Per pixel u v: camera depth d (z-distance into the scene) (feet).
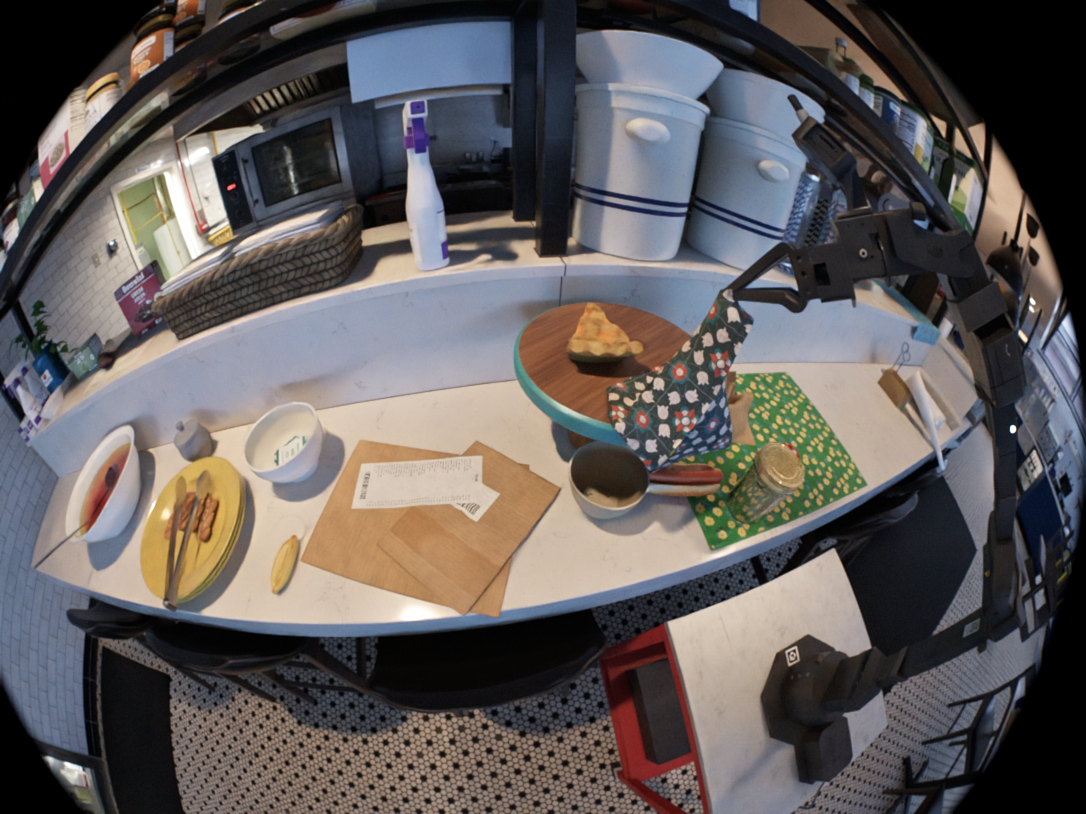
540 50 0.722
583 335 1.183
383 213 6.544
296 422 1.602
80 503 1.045
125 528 1.239
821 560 1.656
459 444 1.684
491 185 6.026
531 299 1.589
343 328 1.504
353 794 2.267
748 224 1.348
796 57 0.463
